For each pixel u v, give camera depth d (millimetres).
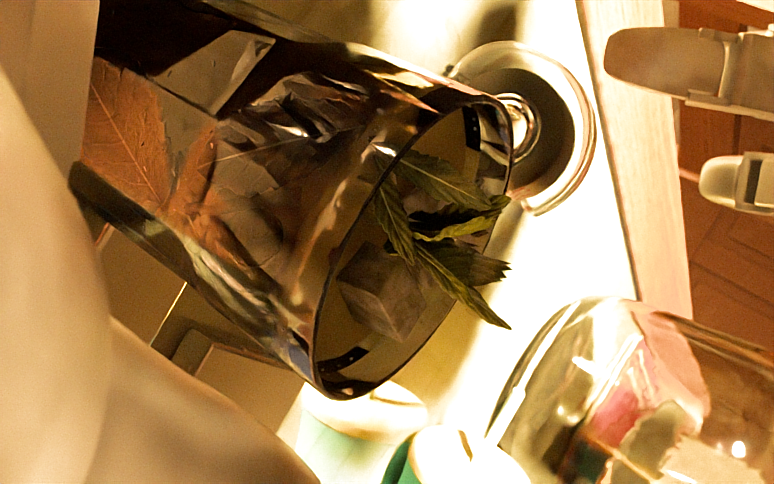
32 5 135
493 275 323
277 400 588
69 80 148
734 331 3661
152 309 468
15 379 88
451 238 327
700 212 3804
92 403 105
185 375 141
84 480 118
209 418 139
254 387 563
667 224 1068
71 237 102
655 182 979
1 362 85
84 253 106
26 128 94
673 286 1191
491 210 316
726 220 3789
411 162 317
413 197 350
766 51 469
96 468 120
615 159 878
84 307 103
